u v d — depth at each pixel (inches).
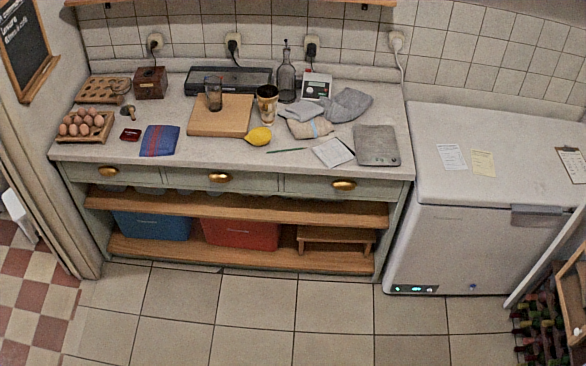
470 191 66.95
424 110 78.97
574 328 60.89
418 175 69.19
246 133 69.84
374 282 94.00
